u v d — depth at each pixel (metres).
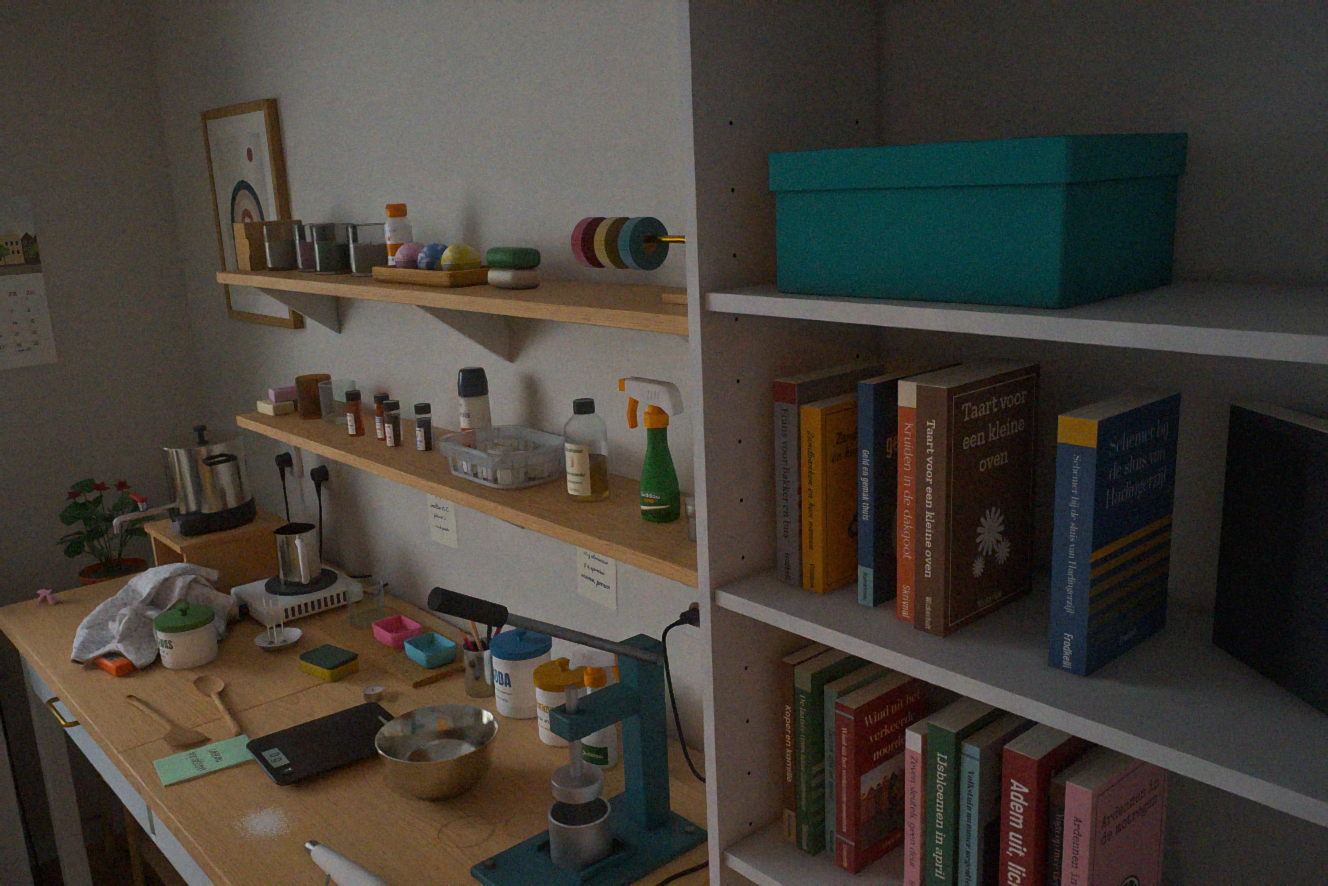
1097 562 0.923
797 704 1.207
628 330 1.677
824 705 1.199
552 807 1.434
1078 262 0.874
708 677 1.206
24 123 2.781
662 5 1.494
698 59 1.058
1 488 2.869
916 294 0.959
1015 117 1.121
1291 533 0.880
